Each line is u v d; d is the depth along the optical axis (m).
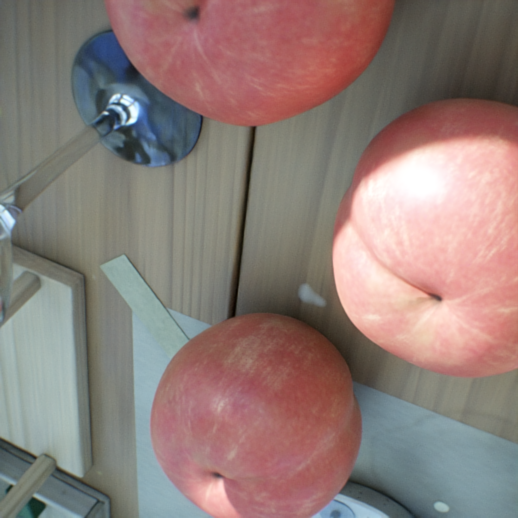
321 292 0.388
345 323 0.392
